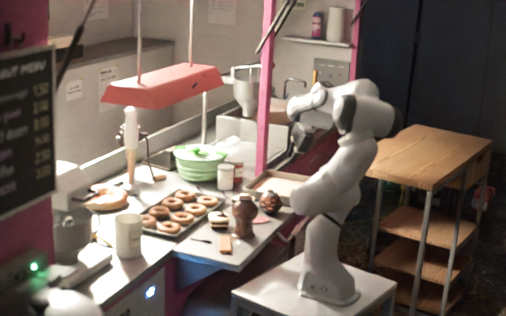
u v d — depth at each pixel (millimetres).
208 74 2753
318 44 4733
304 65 4811
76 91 4117
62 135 4057
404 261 3979
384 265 3938
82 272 2131
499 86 7104
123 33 5157
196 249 2438
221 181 3032
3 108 1476
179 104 5271
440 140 3805
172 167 3256
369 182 6156
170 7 5095
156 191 2981
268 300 2250
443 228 3910
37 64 1562
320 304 2239
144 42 5017
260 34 4878
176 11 5085
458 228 3605
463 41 7136
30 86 1552
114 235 2341
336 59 4711
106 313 2086
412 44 7362
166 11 5117
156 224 2622
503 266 4554
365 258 4612
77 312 1224
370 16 7460
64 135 4076
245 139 3686
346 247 4773
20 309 1205
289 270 2472
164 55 5062
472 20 7041
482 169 3779
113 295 2091
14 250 1632
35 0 1559
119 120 4632
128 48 4702
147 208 2730
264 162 3216
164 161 3251
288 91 4905
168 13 5114
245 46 4945
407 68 7452
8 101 1488
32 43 1578
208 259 2381
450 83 7307
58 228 2078
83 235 2133
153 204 2773
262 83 3096
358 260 4577
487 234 5098
